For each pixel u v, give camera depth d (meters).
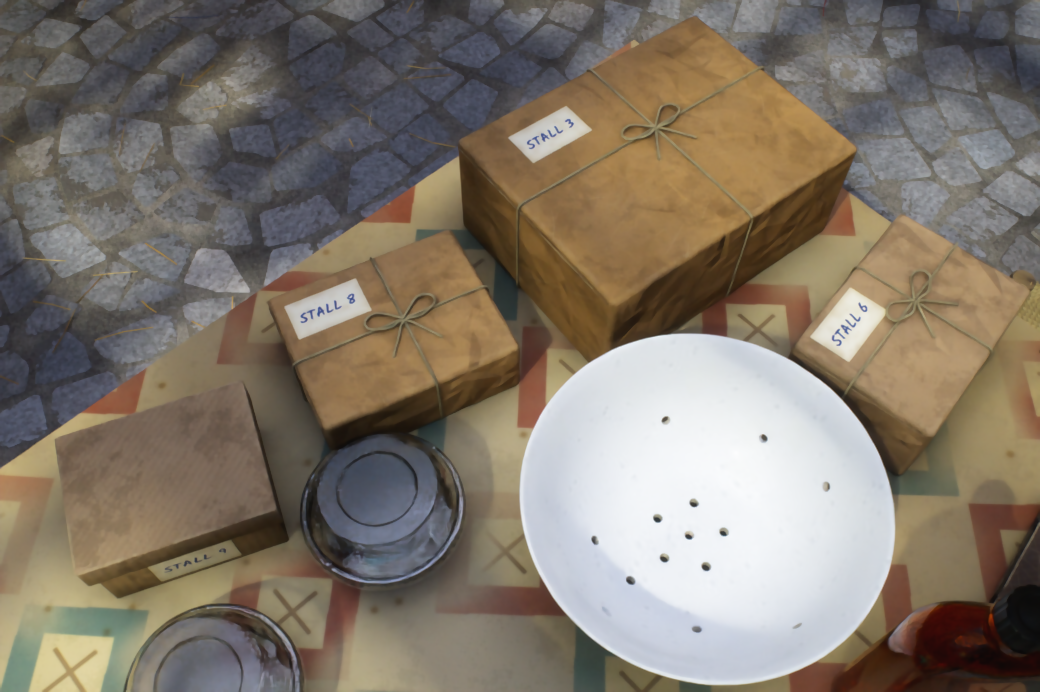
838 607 0.623
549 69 2.083
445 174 0.905
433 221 0.876
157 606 0.695
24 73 2.082
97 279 1.798
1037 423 0.772
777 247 0.825
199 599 0.698
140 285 1.791
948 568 0.710
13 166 1.945
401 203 0.887
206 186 1.913
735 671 0.592
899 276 0.756
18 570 0.708
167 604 0.696
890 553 0.623
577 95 0.806
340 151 1.962
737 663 0.607
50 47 2.127
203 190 1.910
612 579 0.689
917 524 0.728
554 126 0.788
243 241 1.843
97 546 0.646
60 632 0.685
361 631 0.687
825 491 0.694
